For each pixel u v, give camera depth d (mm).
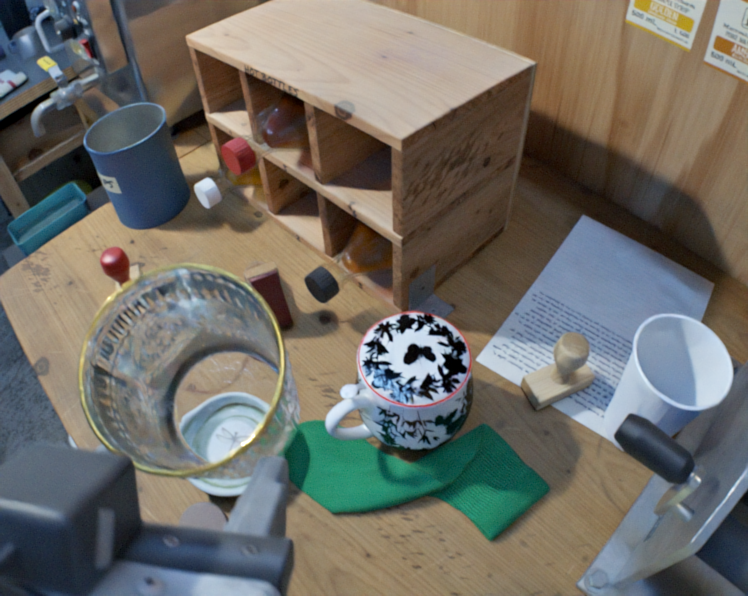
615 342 506
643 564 314
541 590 370
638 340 392
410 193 416
